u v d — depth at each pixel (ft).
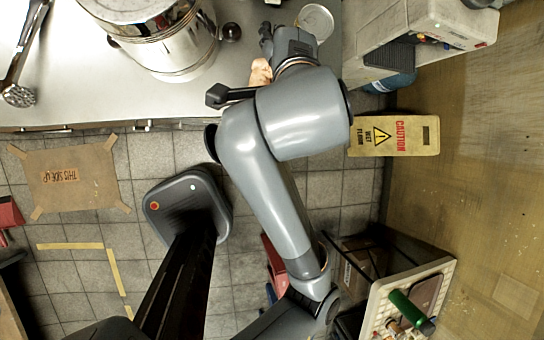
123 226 3.845
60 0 0.946
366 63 2.220
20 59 0.909
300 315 0.922
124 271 4.011
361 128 4.143
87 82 1.082
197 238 2.873
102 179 3.569
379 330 2.846
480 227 2.672
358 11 2.095
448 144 3.254
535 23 1.896
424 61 2.224
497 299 2.332
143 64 0.965
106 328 0.761
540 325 1.958
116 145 3.541
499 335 2.290
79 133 3.305
